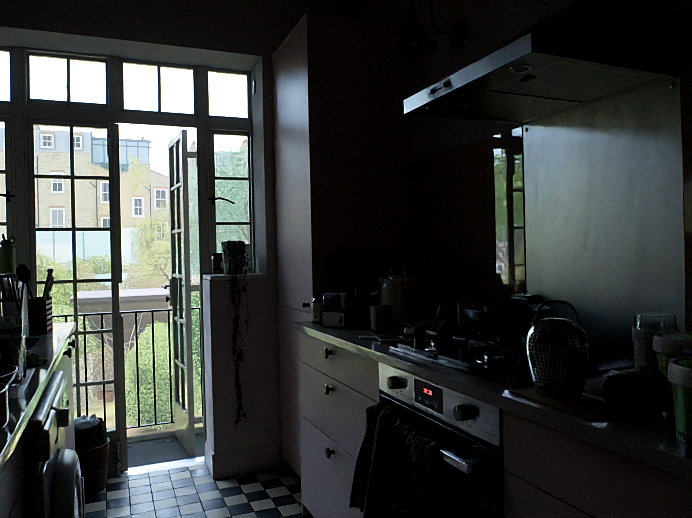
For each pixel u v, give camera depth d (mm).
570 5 1512
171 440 3606
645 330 1264
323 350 2130
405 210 2764
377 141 2704
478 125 2255
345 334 2107
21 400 1208
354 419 1949
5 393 1003
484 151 2216
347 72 2641
